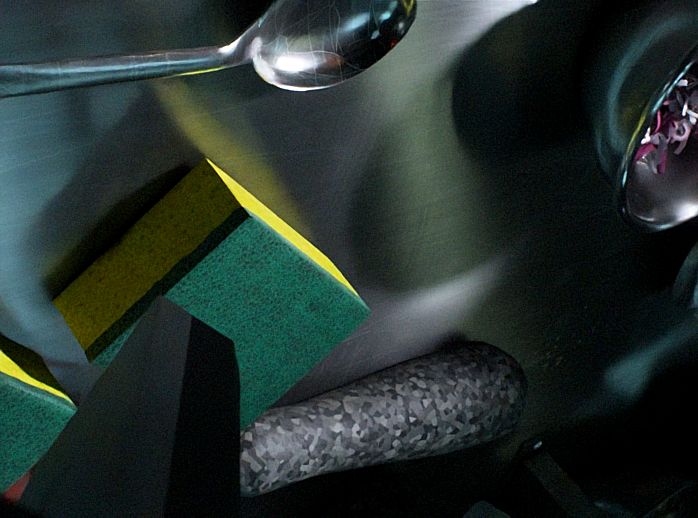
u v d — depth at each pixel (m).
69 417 0.367
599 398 0.776
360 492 0.625
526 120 0.476
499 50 0.430
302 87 0.358
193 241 0.356
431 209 0.478
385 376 0.529
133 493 0.056
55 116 0.321
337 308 0.417
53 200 0.342
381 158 0.431
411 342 0.549
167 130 0.351
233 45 0.320
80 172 0.341
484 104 0.449
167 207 0.364
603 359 0.729
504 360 0.558
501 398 0.548
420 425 0.520
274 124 0.380
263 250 0.366
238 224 0.351
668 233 0.654
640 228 0.475
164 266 0.357
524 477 0.750
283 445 0.479
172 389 0.073
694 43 0.404
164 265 0.357
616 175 0.437
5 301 0.359
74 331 0.363
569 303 0.634
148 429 0.065
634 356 0.762
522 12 0.423
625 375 0.777
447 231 0.498
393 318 0.521
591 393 0.759
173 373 0.076
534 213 0.537
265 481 0.476
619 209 0.453
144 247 0.363
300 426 0.489
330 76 0.367
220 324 0.381
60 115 0.322
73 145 0.332
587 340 0.689
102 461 0.063
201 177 0.363
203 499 0.061
